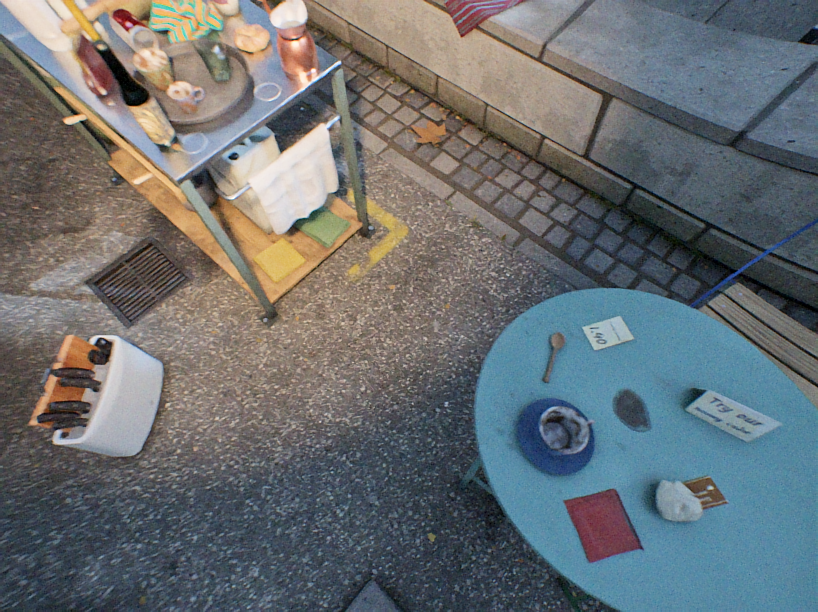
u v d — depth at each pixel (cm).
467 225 196.6
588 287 181.0
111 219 206.0
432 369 168.9
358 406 164.1
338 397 165.9
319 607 138.8
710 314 126.1
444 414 161.5
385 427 160.4
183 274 195.4
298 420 162.9
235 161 150.5
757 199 157.9
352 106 231.1
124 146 122.5
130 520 151.8
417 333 175.5
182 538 148.6
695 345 94.1
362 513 149.0
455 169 211.5
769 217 159.6
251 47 126.2
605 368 92.7
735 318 125.3
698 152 159.1
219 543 147.4
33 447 163.8
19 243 201.7
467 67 202.2
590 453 84.3
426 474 153.2
